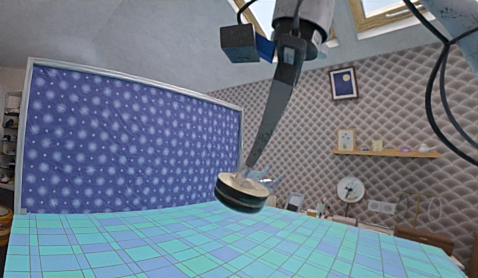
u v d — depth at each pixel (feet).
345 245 1.067
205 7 4.962
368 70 1.874
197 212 3.326
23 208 2.921
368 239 0.969
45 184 3.037
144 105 3.529
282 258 1.323
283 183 4.375
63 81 3.135
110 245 2.137
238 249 1.770
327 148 3.043
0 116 13.882
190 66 7.682
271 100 0.487
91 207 3.233
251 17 4.317
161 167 3.619
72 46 11.837
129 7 7.138
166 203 3.657
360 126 2.154
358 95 2.158
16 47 12.205
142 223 2.861
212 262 1.608
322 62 3.026
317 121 3.386
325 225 1.709
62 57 13.687
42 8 7.957
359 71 2.089
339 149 2.631
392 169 1.410
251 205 0.556
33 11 8.191
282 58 0.437
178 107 3.756
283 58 0.432
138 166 3.478
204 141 3.962
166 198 3.655
